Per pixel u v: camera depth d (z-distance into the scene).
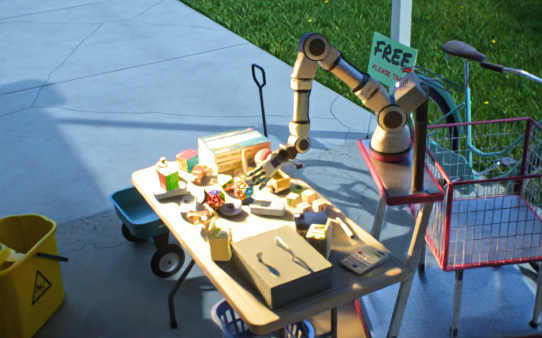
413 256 2.908
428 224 3.109
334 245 2.730
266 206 2.936
